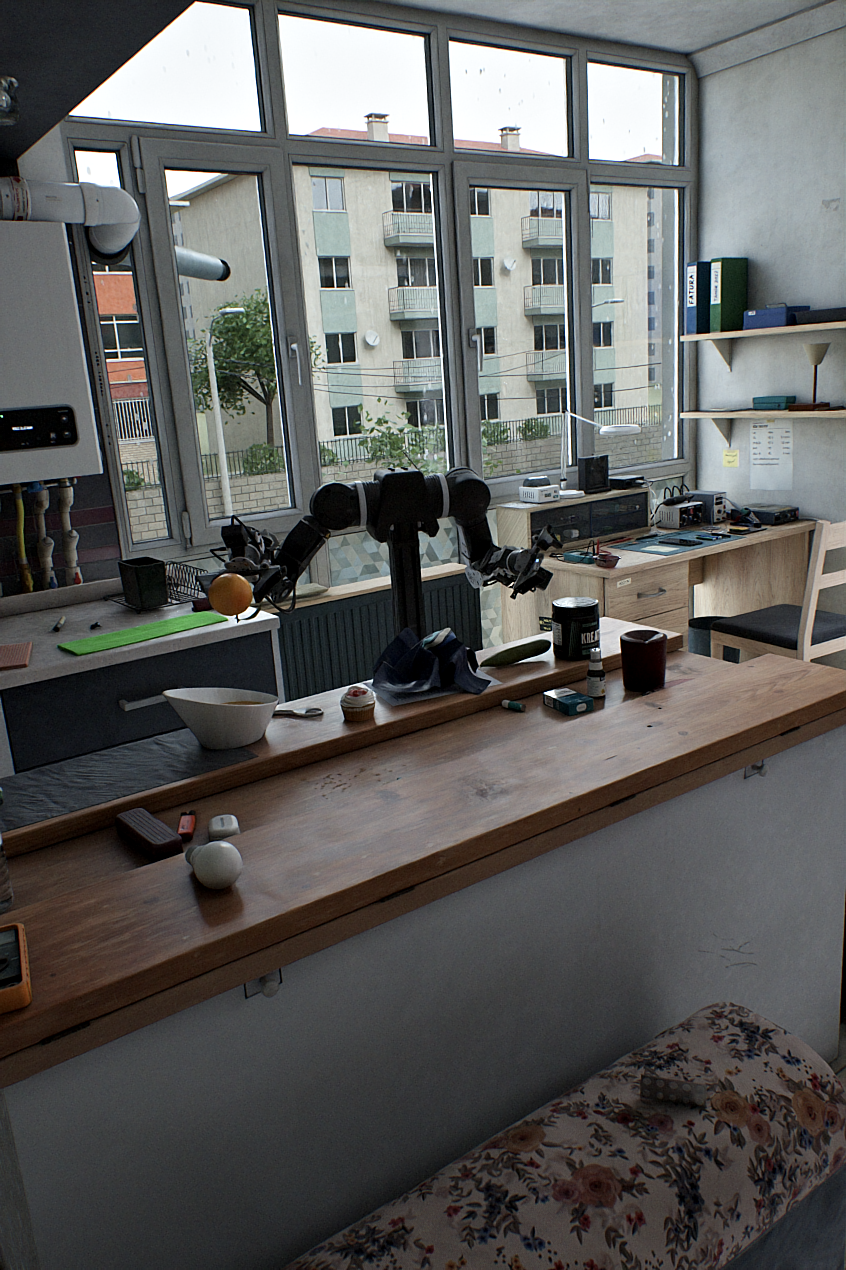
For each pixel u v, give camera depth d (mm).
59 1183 1086
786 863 1815
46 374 2532
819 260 3798
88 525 2957
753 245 4017
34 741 2112
